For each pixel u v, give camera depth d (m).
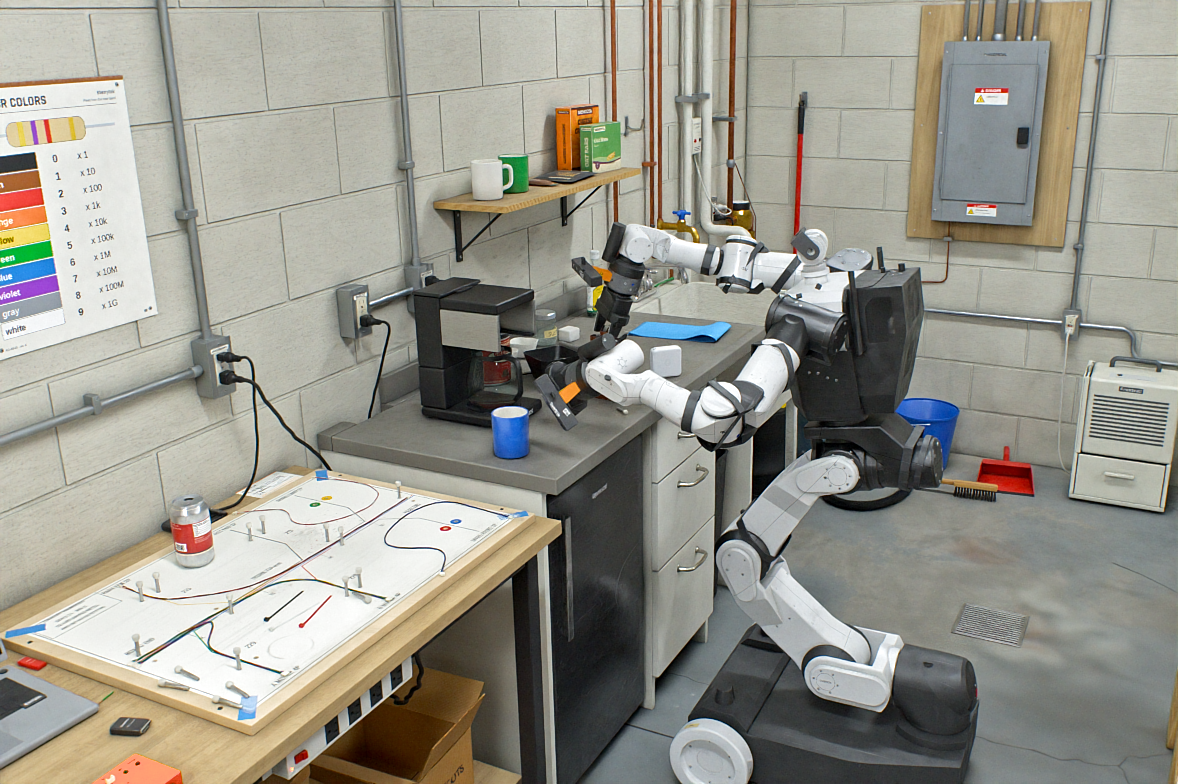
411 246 2.823
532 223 3.340
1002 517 4.180
